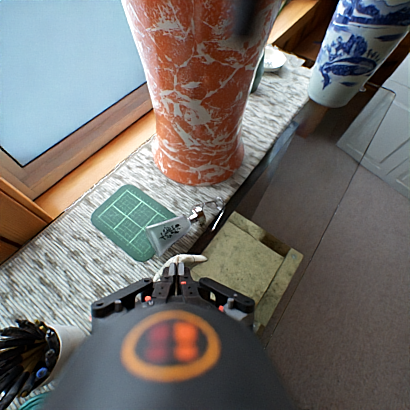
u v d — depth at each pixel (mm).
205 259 278
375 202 1454
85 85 583
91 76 583
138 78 710
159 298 162
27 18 430
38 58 474
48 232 495
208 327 63
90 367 52
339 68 612
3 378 310
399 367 1037
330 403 967
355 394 985
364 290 1190
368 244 1315
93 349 59
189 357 51
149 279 208
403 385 1007
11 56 439
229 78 344
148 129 717
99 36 547
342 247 1302
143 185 560
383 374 1022
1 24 408
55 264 462
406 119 1266
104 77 614
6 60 437
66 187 606
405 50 1667
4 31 416
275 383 54
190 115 401
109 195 544
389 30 519
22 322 304
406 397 989
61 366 324
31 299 430
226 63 318
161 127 479
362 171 1574
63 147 623
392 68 1767
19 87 474
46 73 499
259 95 740
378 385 1003
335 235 1337
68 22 483
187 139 459
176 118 418
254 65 359
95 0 502
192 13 257
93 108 638
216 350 55
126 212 521
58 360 312
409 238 1340
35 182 568
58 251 475
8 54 435
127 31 597
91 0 496
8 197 424
